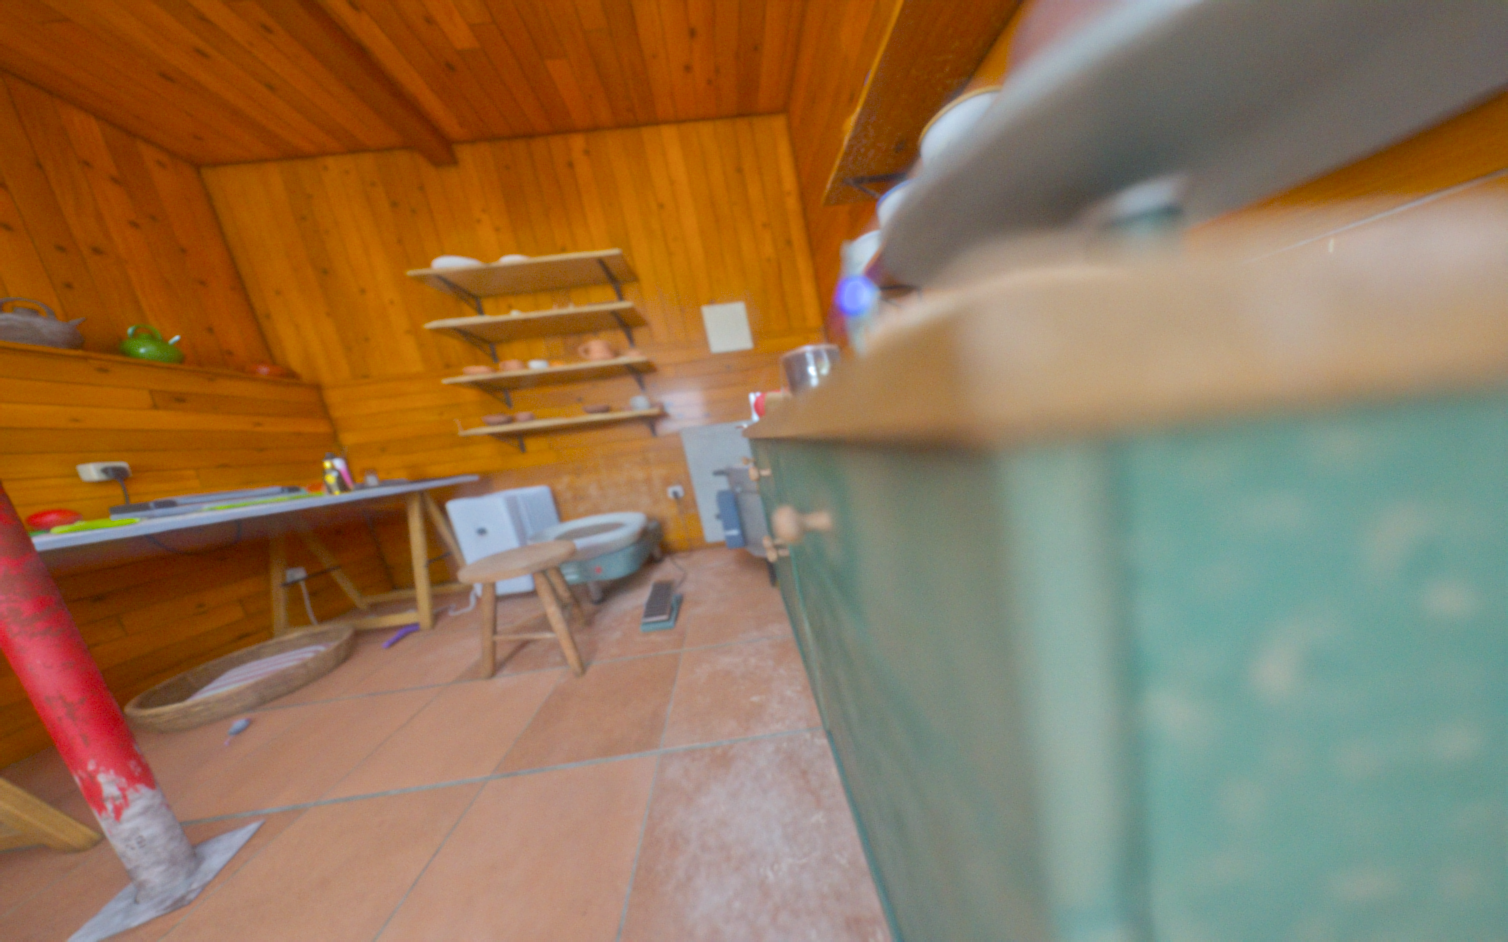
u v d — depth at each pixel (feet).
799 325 5.911
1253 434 0.216
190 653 3.873
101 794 1.677
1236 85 0.367
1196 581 0.227
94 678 1.704
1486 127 0.855
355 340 5.612
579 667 3.106
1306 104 0.401
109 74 3.973
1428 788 0.259
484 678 3.222
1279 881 0.264
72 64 3.847
